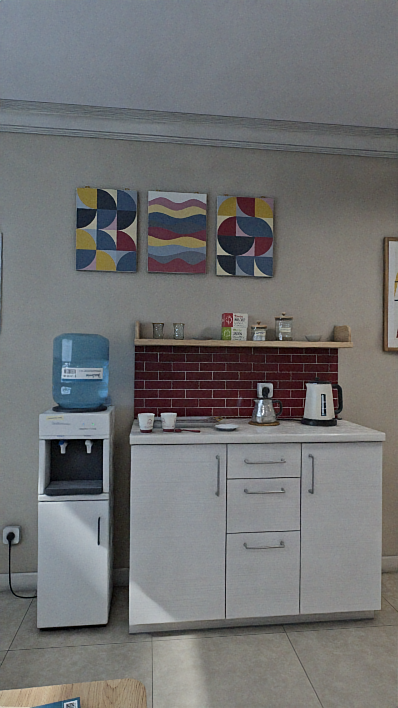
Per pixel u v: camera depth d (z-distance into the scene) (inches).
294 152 99.78
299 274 99.83
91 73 80.38
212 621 79.56
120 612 84.58
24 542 92.54
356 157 101.53
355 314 101.39
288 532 78.45
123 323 95.12
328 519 79.34
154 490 75.66
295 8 65.03
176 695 63.90
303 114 93.11
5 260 92.26
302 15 66.34
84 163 94.24
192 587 76.39
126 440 95.12
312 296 100.18
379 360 102.05
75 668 69.23
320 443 79.21
